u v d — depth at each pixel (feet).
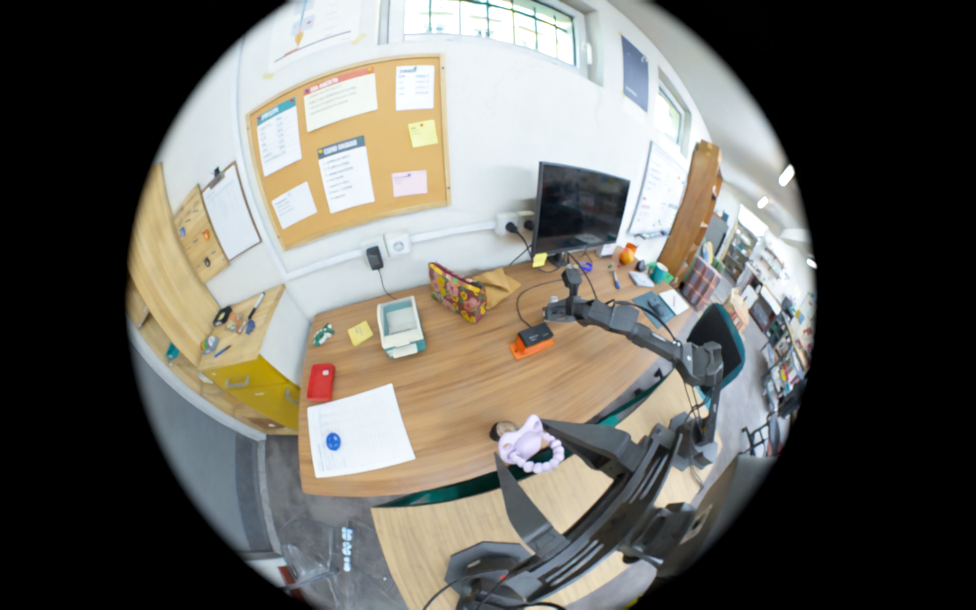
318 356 1.728
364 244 1.861
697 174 2.465
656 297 2.299
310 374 1.479
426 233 2.151
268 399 1.500
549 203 1.773
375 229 1.942
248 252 1.314
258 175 0.902
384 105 1.101
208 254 0.875
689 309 2.066
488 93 1.297
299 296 2.013
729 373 0.923
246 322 1.262
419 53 0.791
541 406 1.421
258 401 1.453
